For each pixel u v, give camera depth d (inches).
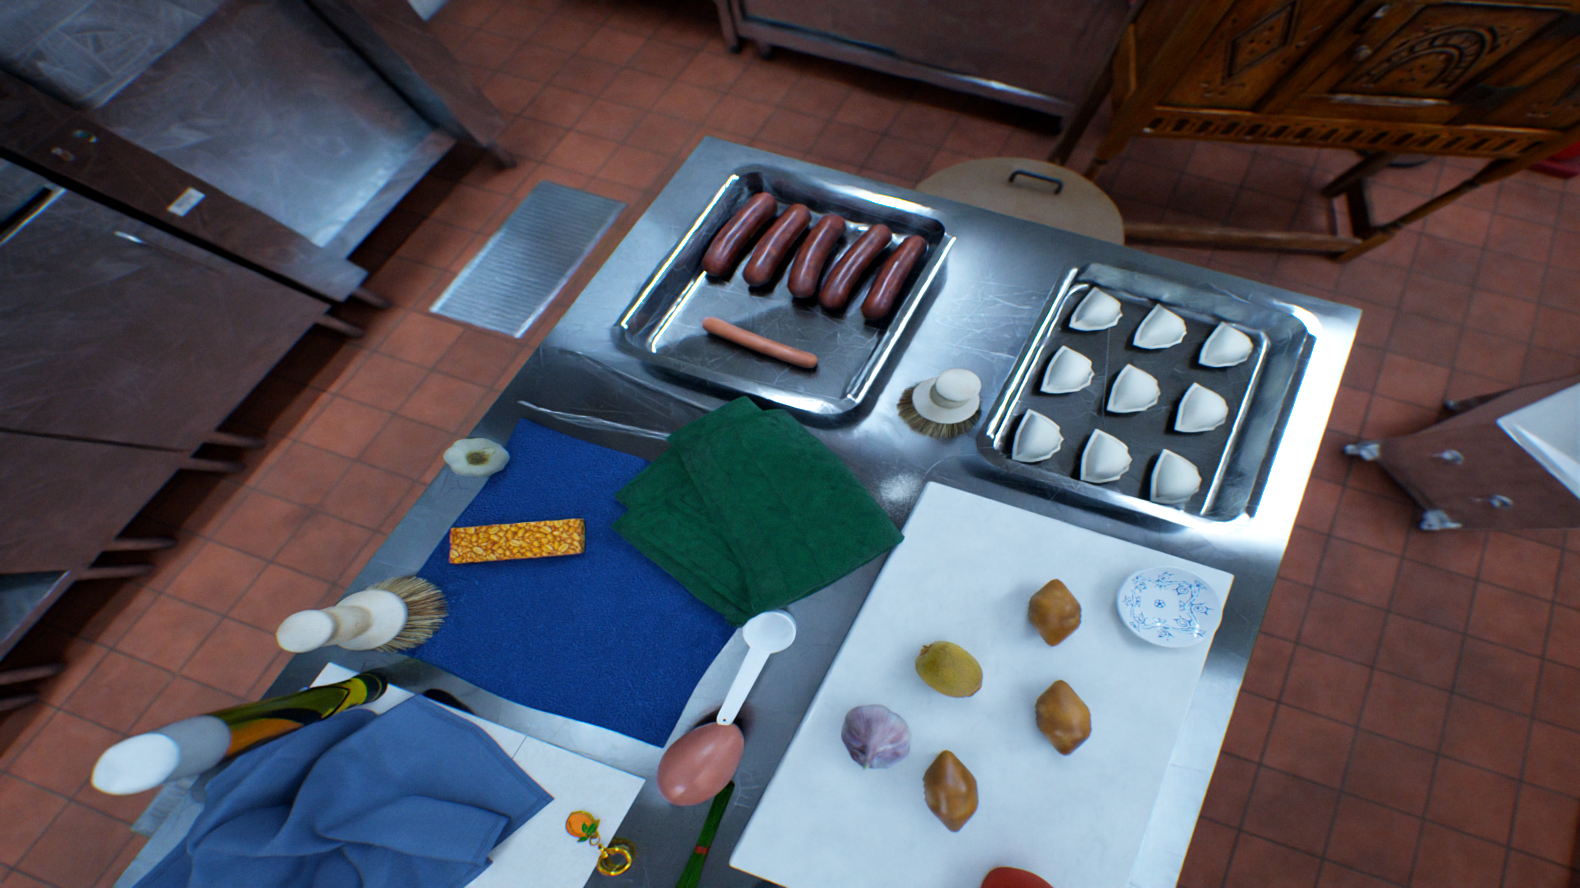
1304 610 50.56
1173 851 15.82
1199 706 16.90
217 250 44.77
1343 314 20.76
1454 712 48.21
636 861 15.67
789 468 17.04
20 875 44.20
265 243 44.88
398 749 15.80
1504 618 50.46
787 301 20.71
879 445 19.20
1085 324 19.96
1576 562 51.94
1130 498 17.15
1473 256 61.39
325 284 50.61
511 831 15.78
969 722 16.21
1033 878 14.18
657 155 64.65
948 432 19.08
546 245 60.92
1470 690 48.72
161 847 15.70
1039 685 16.51
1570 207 63.33
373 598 16.21
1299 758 47.12
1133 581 16.82
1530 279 60.60
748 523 17.11
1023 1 51.01
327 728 15.93
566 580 17.82
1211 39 36.13
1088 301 20.13
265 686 48.23
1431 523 51.49
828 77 68.16
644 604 17.62
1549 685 48.87
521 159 64.37
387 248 60.86
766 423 17.40
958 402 16.84
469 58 68.68
